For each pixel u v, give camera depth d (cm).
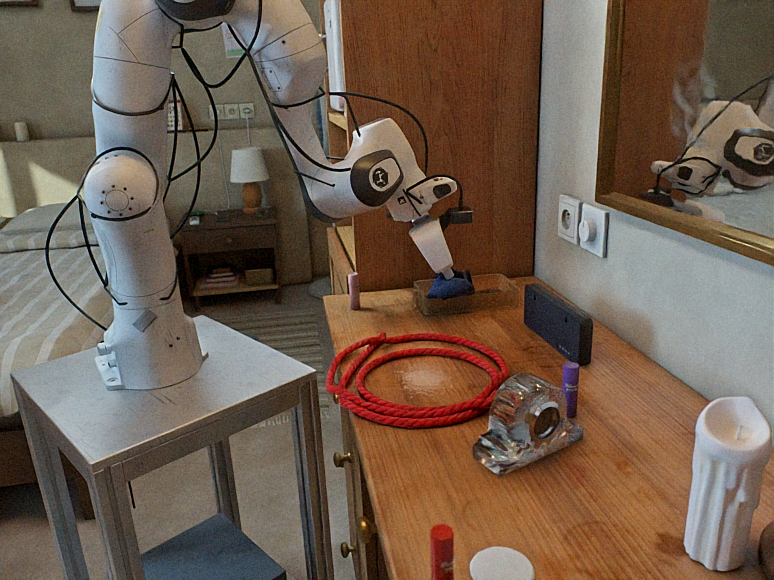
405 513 64.3
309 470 114.1
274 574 125.1
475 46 121.9
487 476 69.7
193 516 181.5
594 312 113.6
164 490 193.8
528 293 108.4
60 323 184.8
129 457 89.1
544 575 55.6
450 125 125.7
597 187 101.8
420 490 67.8
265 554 130.5
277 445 215.4
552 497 65.8
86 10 329.8
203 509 184.3
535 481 68.5
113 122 94.9
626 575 55.2
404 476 70.3
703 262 82.5
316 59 96.5
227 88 356.9
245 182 349.1
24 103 340.4
